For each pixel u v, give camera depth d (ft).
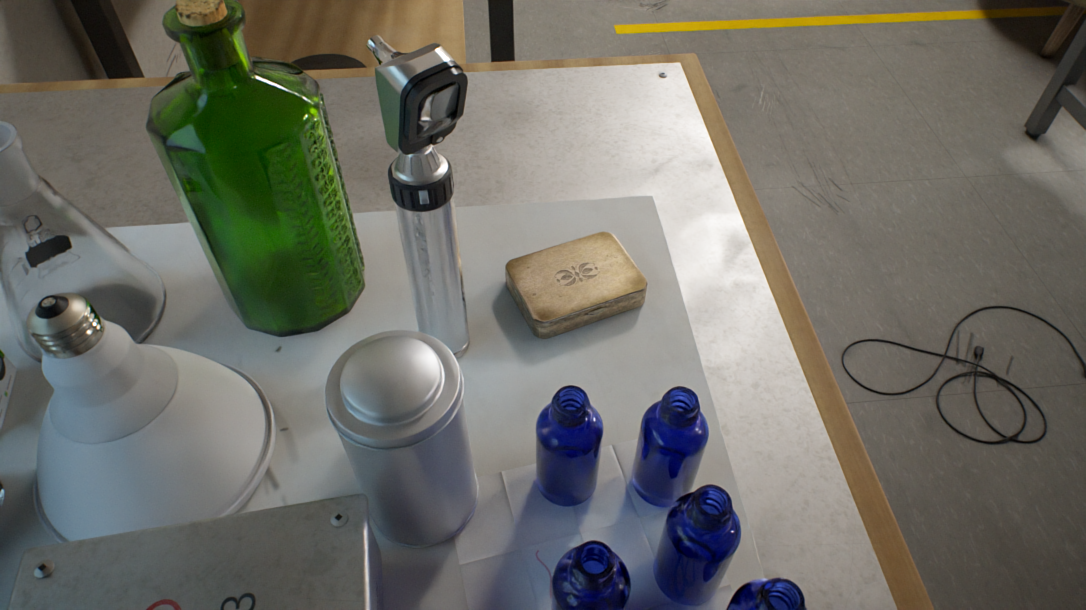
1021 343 4.905
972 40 7.436
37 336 1.035
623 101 2.110
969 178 6.017
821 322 5.003
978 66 7.121
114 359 1.107
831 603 1.197
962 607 3.777
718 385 1.473
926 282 5.256
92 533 1.191
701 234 1.756
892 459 4.328
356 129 2.009
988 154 6.226
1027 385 4.684
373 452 1.020
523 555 1.239
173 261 1.674
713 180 1.887
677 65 2.237
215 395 1.268
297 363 1.493
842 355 4.808
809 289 5.199
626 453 1.367
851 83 6.903
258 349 1.515
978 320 5.031
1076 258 5.431
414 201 1.184
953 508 4.131
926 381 4.680
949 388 4.662
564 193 1.847
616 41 7.342
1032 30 7.579
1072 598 3.813
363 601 1.001
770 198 5.827
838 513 1.299
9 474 1.326
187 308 1.584
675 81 2.180
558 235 1.745
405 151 1.096
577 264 1.608
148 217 1.772
